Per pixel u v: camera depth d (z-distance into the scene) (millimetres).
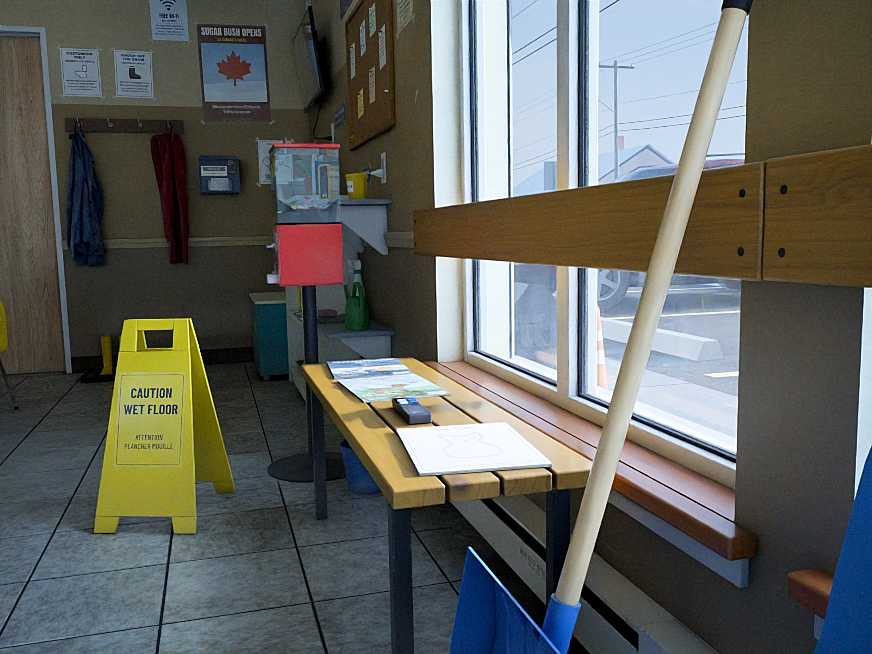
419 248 2367
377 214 2985
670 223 883
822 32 862
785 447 953
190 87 4814
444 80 2329
